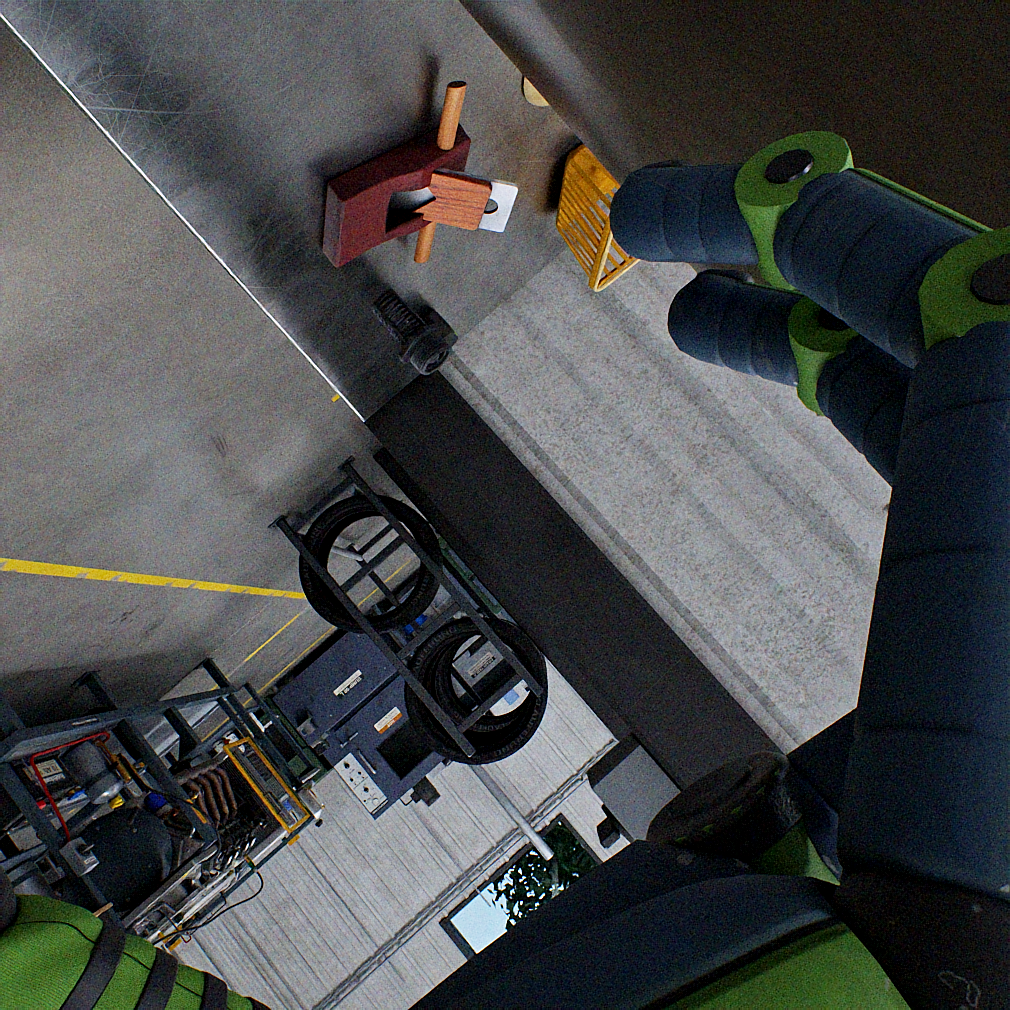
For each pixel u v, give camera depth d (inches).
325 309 24.13
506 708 319.25
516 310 35.49
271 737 322.62
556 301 35.60
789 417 34.20
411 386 34.61
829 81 8.77
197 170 16.09
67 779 127.00
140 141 14.56
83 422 83.63
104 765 135.37
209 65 14.31
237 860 155.15
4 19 11.31
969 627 2.44
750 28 9.20
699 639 33.11
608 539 33.93
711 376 33.85
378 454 160.12
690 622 33.15
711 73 9.77
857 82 8.58
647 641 32.44
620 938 2.27
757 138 9.67
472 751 142.29
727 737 31.72
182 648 173.50
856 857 2.37
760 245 4.32
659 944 2.19
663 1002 2.01
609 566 33.01
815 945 2.09
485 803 314.27
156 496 108.45
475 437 34.11
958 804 2.21
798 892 2.34
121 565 118.09
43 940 17.00
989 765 2.23
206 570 145.22
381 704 288.71
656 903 2.39
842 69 8.64
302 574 151.63
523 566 33.19
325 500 150.76
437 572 147.28
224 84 14.87
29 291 64.56
